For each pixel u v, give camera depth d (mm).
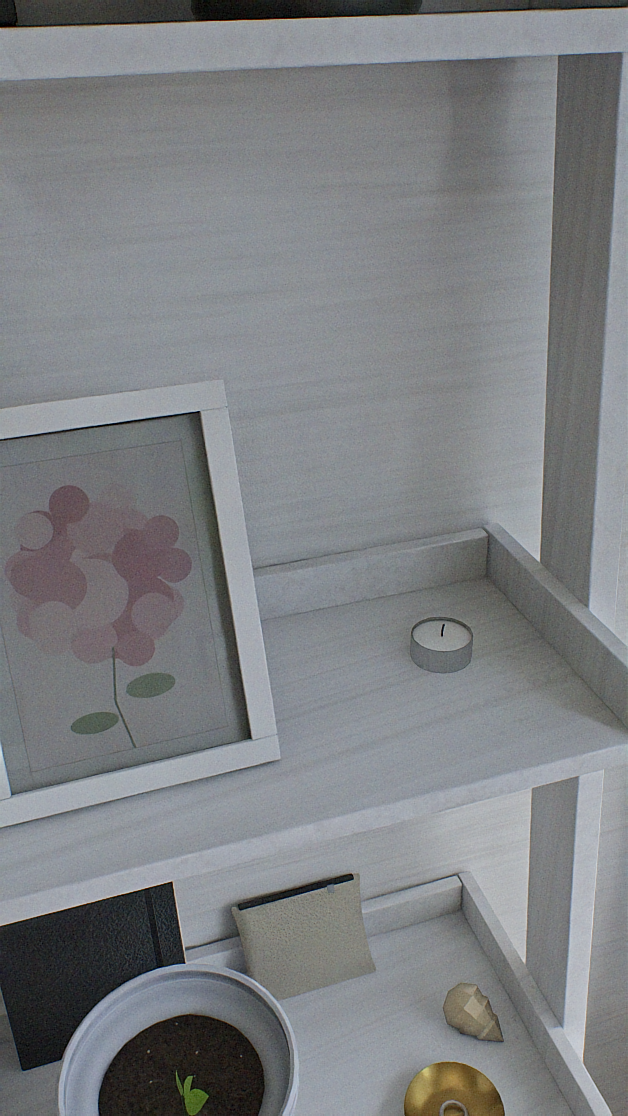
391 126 506
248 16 340
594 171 475
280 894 761
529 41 356
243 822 464
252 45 328
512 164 536
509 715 528
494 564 642
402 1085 699
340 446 590
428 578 642
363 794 478
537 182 546
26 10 420
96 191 478
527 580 599
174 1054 593
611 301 486
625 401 511
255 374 550
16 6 418
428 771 491
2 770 455
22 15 420
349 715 532
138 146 474
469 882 815
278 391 560
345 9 336
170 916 705
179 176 486
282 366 553
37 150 461
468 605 627
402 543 633
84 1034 589
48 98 452
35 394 517
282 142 493
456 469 625
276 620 618
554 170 510
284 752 507
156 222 494
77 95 455
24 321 497
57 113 456
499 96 516
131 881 443
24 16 420
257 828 460
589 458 526
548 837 663
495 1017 726
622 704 515
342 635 601
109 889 441
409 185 524
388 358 571
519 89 517
